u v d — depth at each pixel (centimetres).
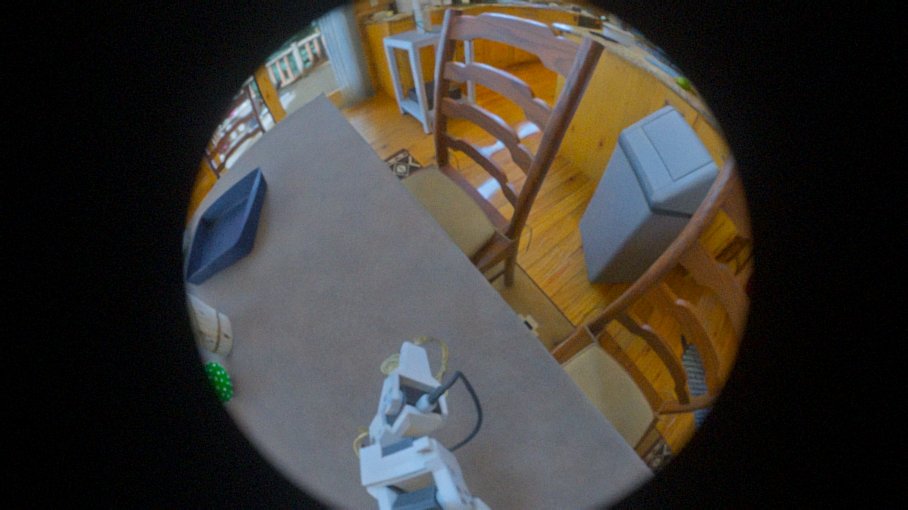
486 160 68.3
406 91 180.3
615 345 58.7
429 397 14.9
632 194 72.9
